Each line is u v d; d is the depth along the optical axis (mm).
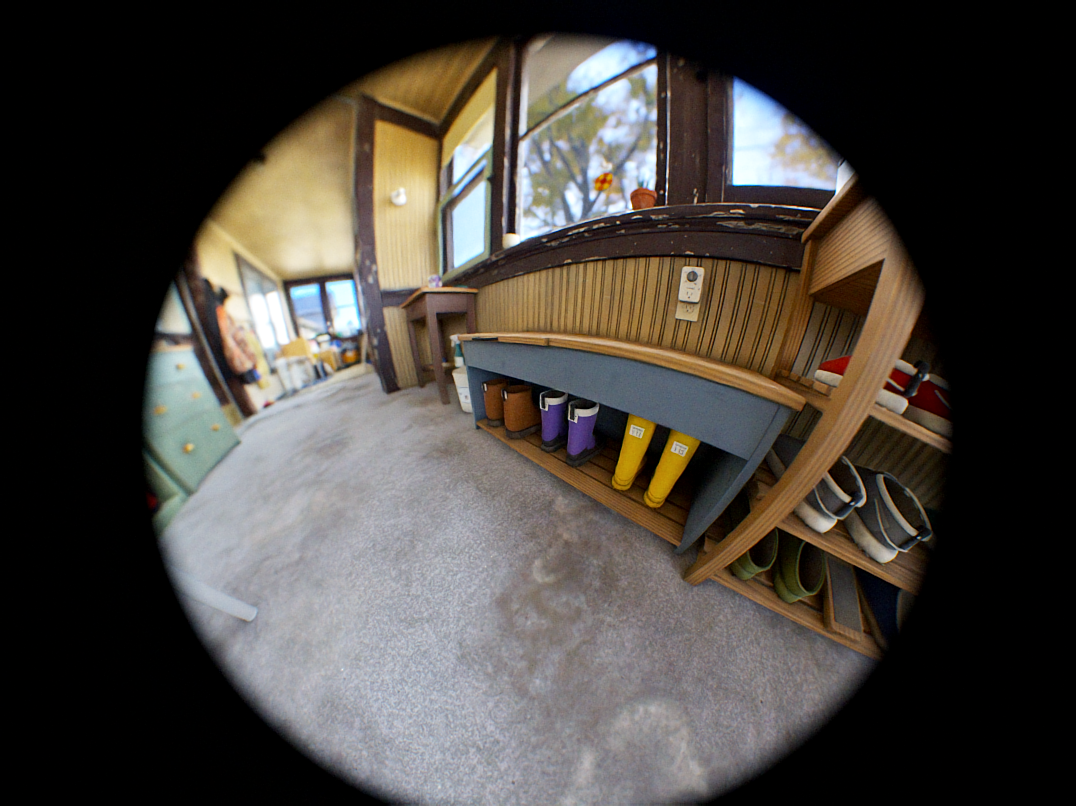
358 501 500
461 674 197
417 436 878
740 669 154
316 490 494
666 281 458
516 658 235
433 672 190
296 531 339
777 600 204
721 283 358
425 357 1609
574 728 133
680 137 182
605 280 583
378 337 1217
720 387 246
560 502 583
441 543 434
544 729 132
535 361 505
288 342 1881
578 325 740
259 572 196
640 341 604
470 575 373
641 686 180
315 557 302
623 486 551
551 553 438
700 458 579
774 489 196
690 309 447
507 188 615
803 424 324
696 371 257
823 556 177
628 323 606
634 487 575
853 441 219
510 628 283
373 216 727
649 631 266
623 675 202
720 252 310
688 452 374
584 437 592
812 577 178
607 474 628
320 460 643
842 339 188
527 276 791
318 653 140
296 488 476
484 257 880
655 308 521
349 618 222
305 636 152
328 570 290
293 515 379
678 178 265
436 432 918
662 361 290
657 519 465
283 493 436
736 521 354
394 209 794
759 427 218
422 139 545
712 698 130
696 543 432
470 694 171
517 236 716
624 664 219
